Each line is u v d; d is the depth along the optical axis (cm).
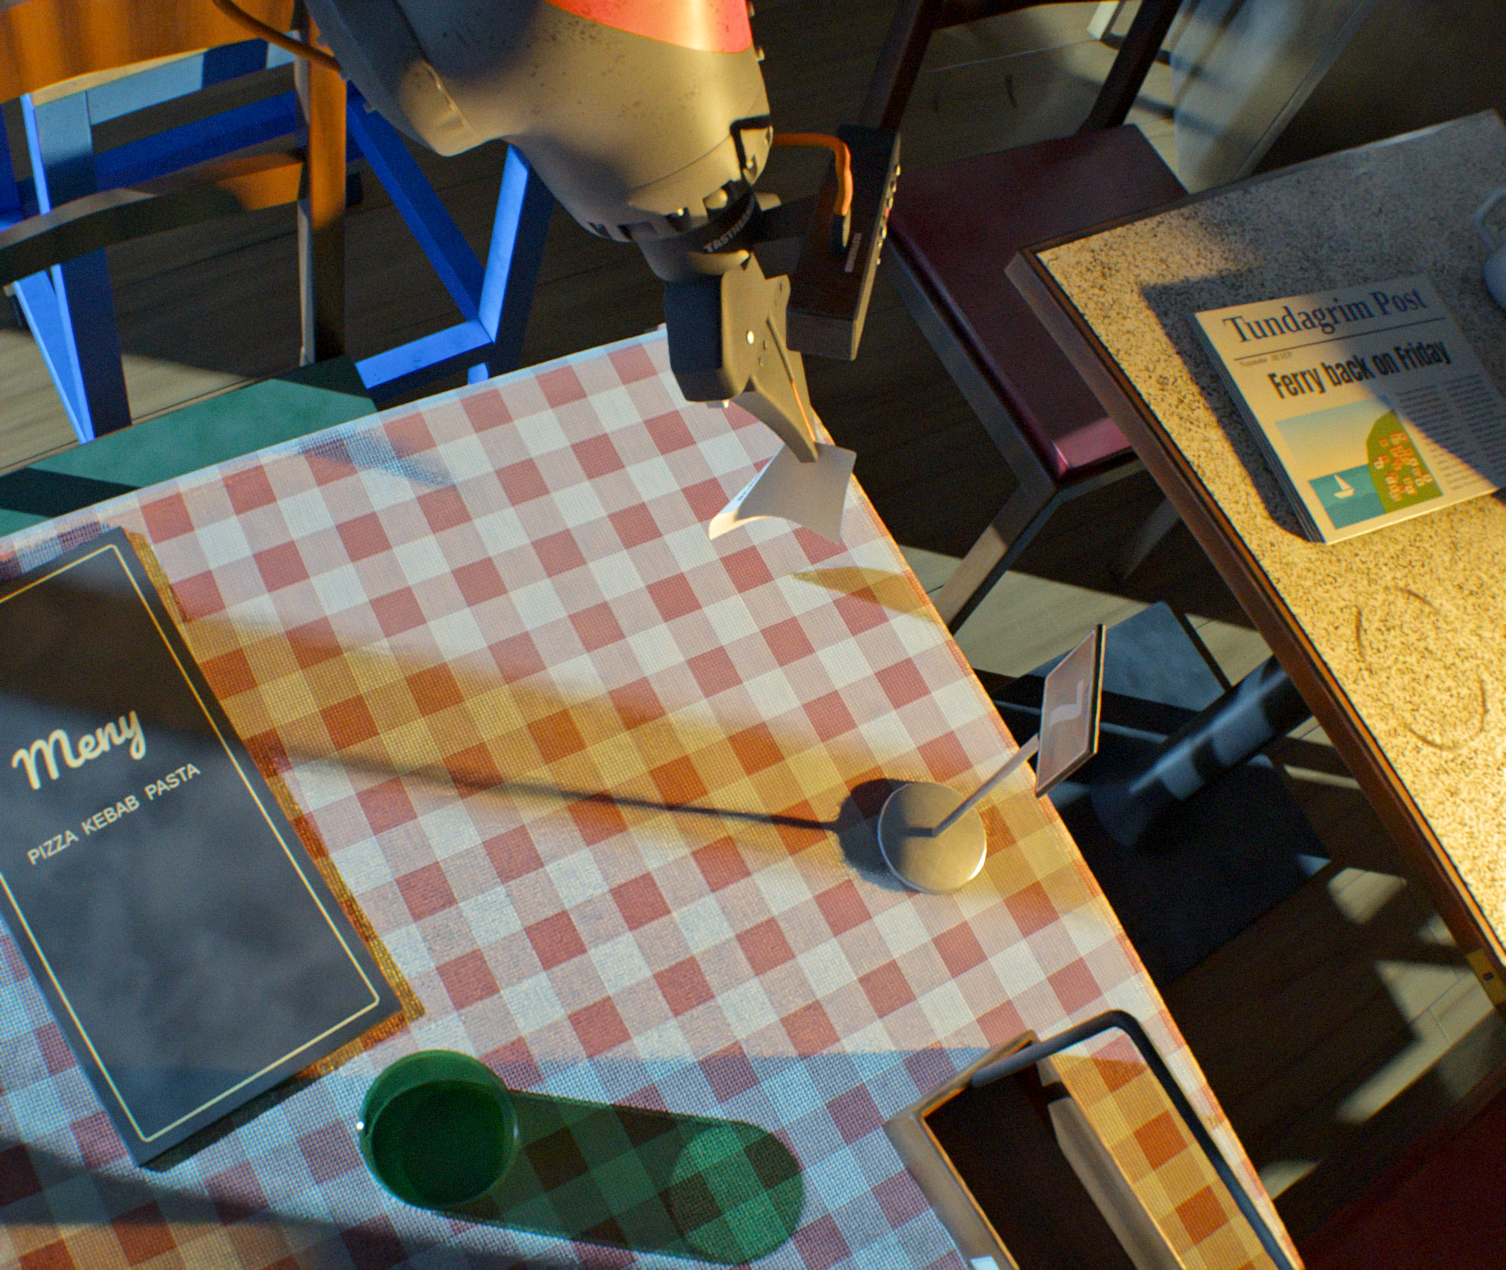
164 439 112.6
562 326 183.6
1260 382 104.3
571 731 80.4
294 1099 68.5
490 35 49.9
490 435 87.0
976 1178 74.4
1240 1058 163.4
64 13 82.3
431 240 158.9
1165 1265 71.5
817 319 60.1
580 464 87.7
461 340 153.9
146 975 68.7
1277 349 106.3
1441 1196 111.9
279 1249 65.3
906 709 86.0
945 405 193.2
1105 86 156.7
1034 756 172.1
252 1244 65.0
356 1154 68.2
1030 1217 74.1
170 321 170.4
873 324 196.2
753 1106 74.0
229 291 174.2
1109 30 236.5
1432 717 96.3
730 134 57.3
